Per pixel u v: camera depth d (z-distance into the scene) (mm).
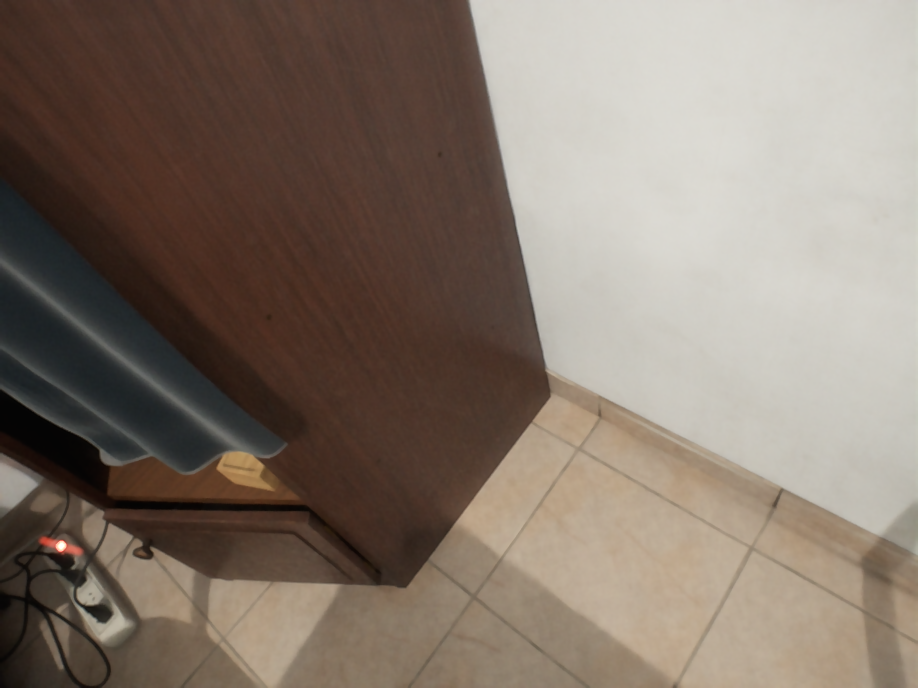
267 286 550
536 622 939
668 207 644
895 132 444
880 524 809
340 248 598
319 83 508
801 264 587
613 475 1050
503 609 961
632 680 862
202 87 436
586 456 1082
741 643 857
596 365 994
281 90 484
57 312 448
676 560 945
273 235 533
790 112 485
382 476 822
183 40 413
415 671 936
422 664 940
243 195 495
